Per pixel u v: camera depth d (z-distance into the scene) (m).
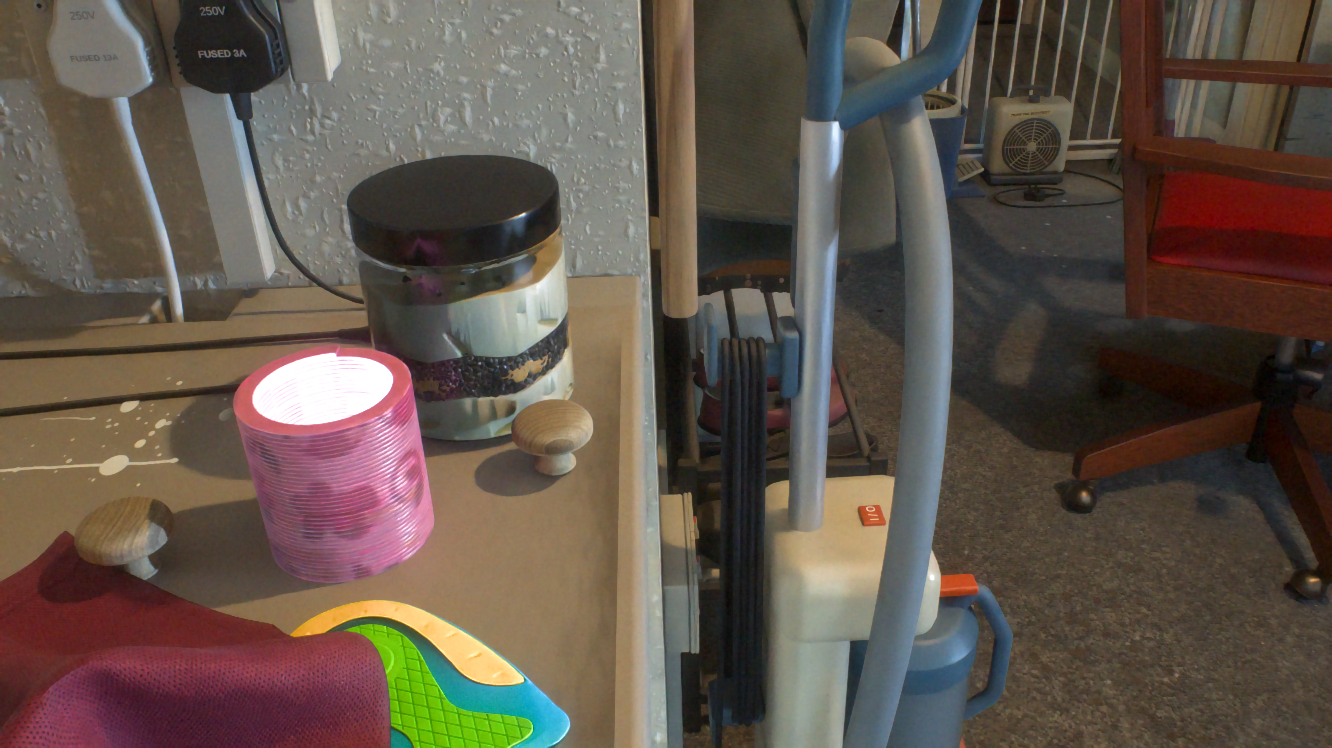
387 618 0.397
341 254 0.652
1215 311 1.633
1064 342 2.410
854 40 0.861
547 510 0.464
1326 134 3.152
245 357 0.585
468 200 0.476
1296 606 1.689
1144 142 1.562
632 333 0.596
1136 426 2.122
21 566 0.442
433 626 0.394
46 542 0.455
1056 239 2.877
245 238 0.627
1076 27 4.387
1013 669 1.594
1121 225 2.943
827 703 1.013
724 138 1.154
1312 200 1.703
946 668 1.016
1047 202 3.094
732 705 1.067
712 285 1.672
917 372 0.805
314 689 0.341
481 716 0.361
